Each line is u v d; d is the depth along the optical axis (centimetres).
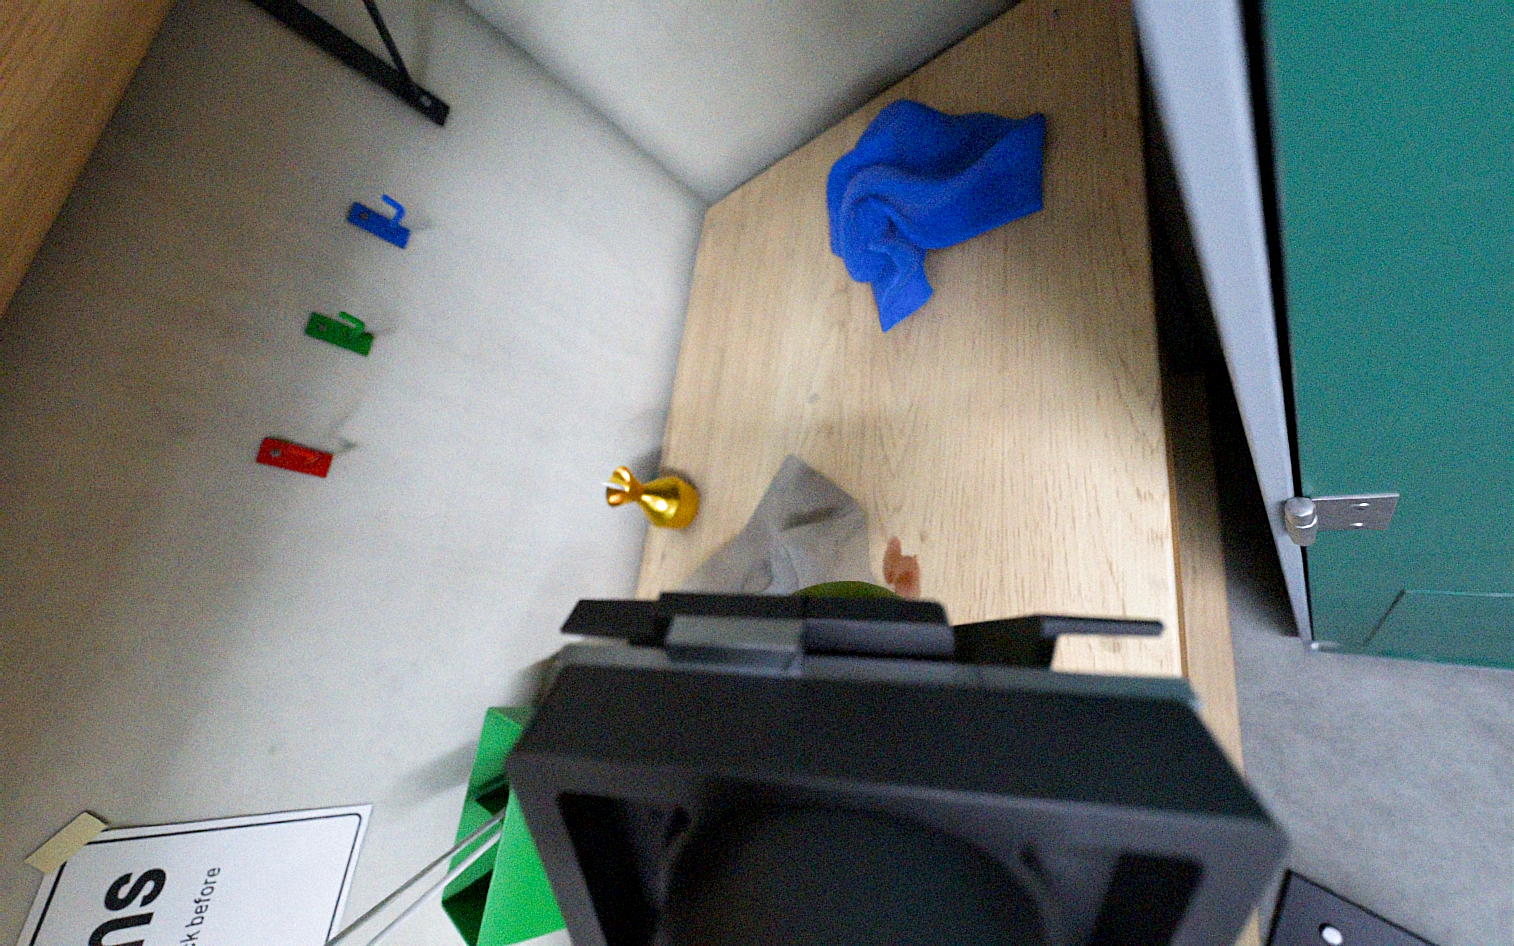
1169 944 7.4
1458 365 12.2
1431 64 6.7
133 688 36.3
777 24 54.3
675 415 68.1
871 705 8.1
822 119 63.6
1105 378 34.5
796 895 6.4
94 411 36.2
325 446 44.8
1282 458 17.9
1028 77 45.0
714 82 61.1
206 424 39.9
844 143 59.5
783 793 7.3
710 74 60.3
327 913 42.1
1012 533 35.9
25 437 34.1
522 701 54.0
